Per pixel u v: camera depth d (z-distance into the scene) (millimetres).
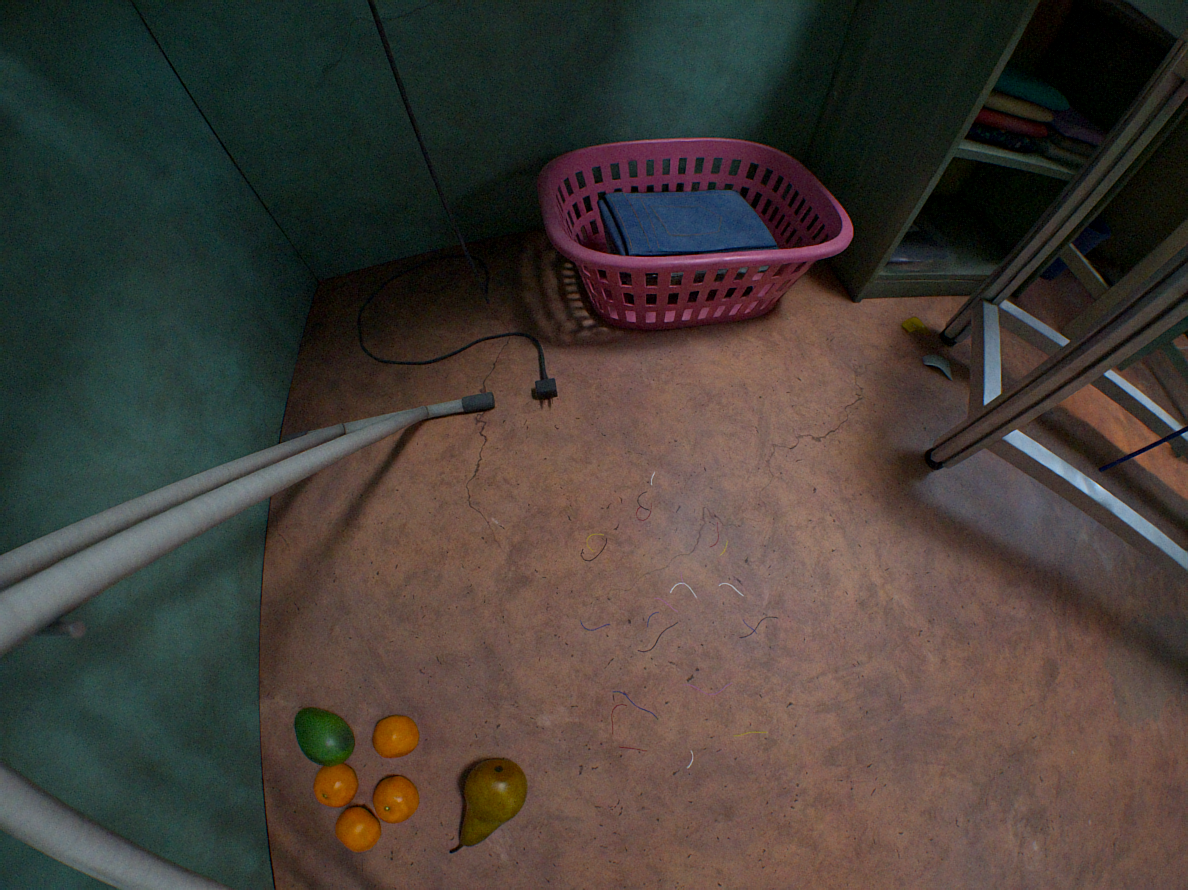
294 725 434
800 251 511
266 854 384
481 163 686
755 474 591
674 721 462
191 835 297
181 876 121
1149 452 547
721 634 503
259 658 524
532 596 538
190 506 187
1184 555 335
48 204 238
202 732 371
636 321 681
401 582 553
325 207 688
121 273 347
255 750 444
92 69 243
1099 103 375
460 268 815
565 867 393
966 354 669
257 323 626
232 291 560
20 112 178
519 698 484
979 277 682
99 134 280
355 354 735
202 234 484
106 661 281
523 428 644
